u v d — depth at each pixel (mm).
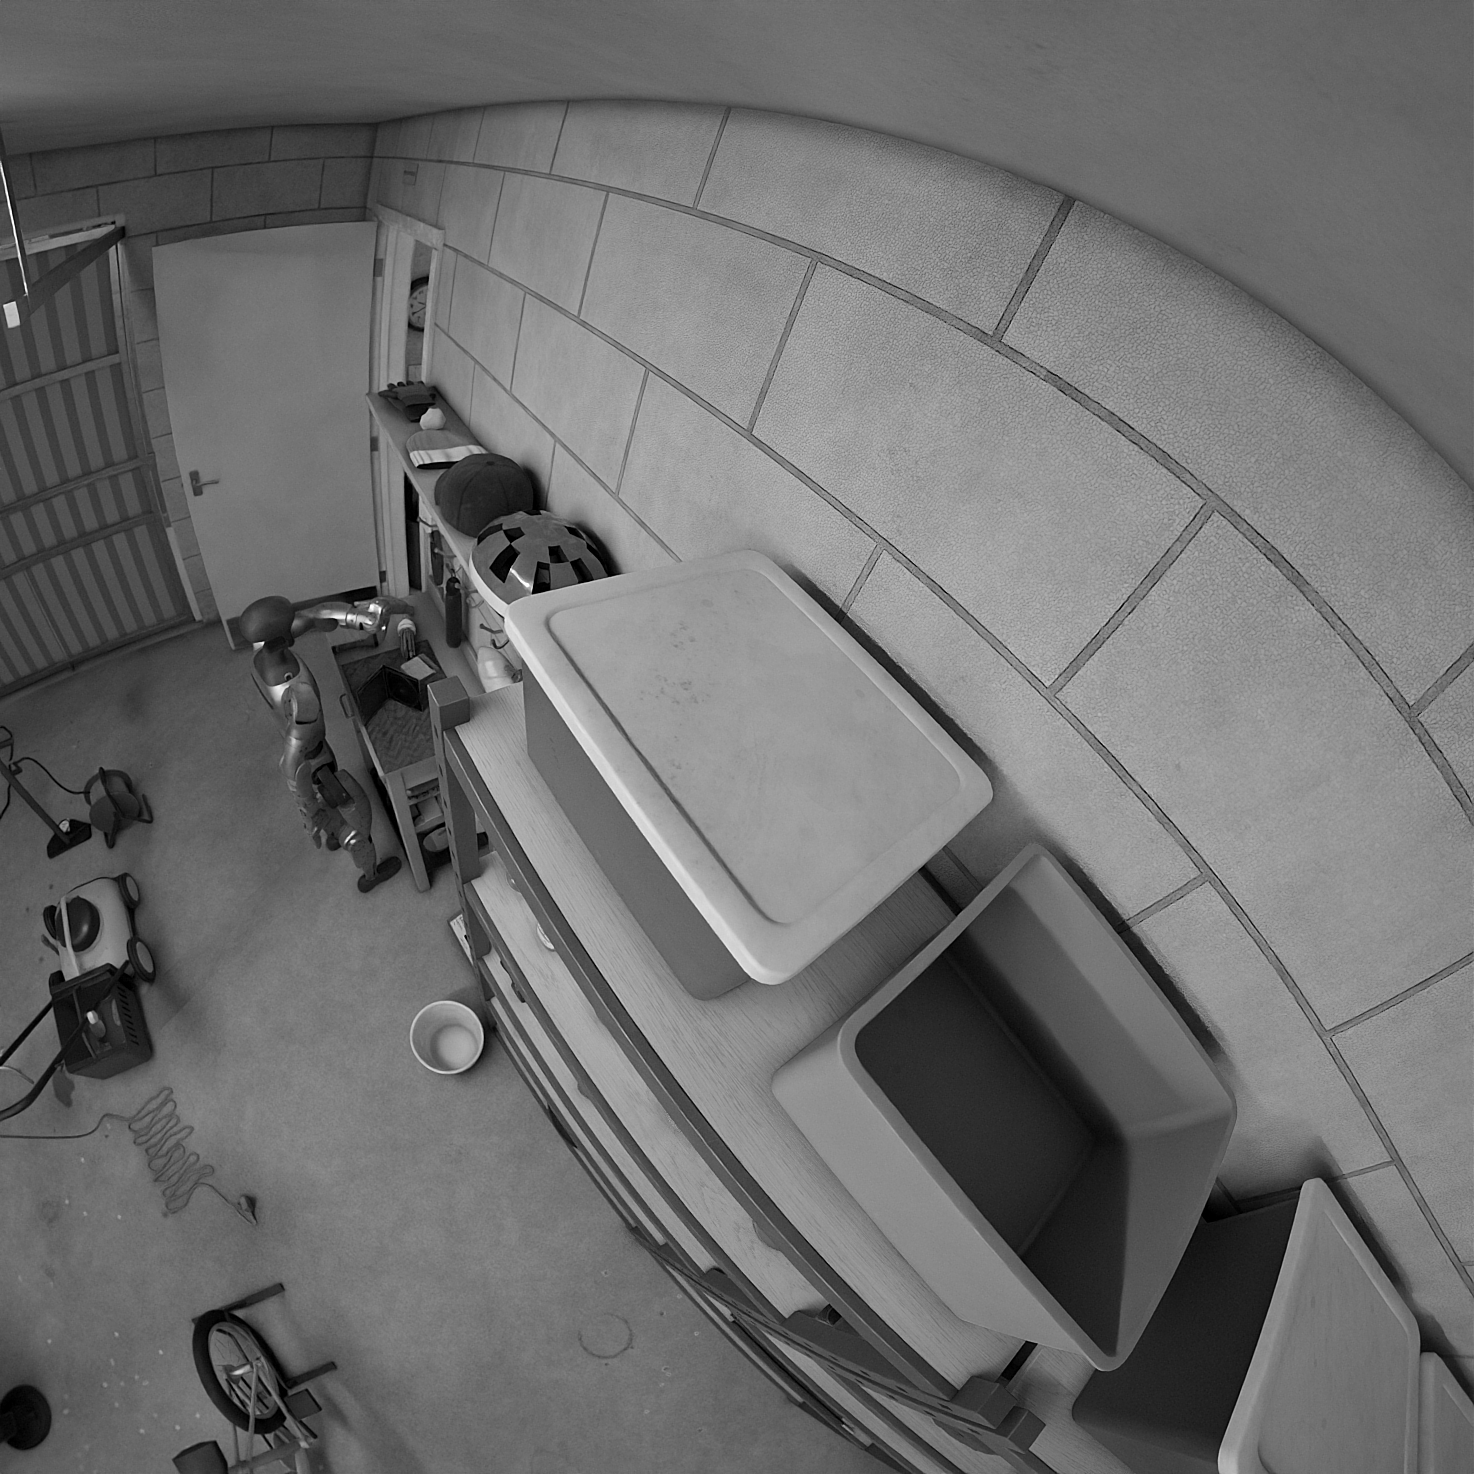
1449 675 216
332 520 2301
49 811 1549
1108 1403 245
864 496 570
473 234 984
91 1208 830
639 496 853
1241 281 232
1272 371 257
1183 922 439
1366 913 295
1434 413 149
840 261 477
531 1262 1383
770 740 461
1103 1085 468
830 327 519
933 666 579
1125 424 360
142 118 445
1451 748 222
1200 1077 385
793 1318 571
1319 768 317
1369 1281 207
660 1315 1368
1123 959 438
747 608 563
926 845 436
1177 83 89
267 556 2205
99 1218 826
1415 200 55
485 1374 1064
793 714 488
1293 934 352
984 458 461
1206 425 313
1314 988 338
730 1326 1045
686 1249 909
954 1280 319
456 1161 1529
